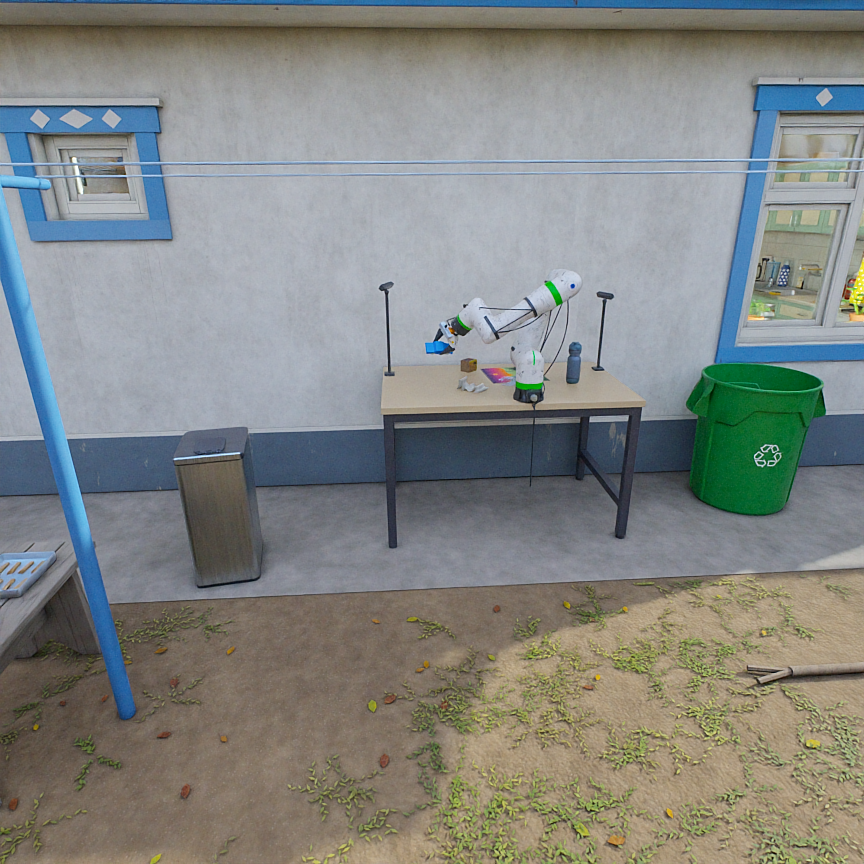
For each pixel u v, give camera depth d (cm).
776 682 218.3
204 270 328.6
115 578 284.2
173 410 357.0
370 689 217.1
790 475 331.0
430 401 286.3
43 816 172.5
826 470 392.6
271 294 335.7
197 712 207.8
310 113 303.7
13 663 231.5
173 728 201.5
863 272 402.1
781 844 162.8
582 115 312.3
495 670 225.4
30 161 301.3
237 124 303.4
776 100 313.1
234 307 337.0
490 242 333.1
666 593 269.5
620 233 335.9
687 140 320.2
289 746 194.2
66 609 226.7
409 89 302.6
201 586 275.4
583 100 309.7
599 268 342.4
